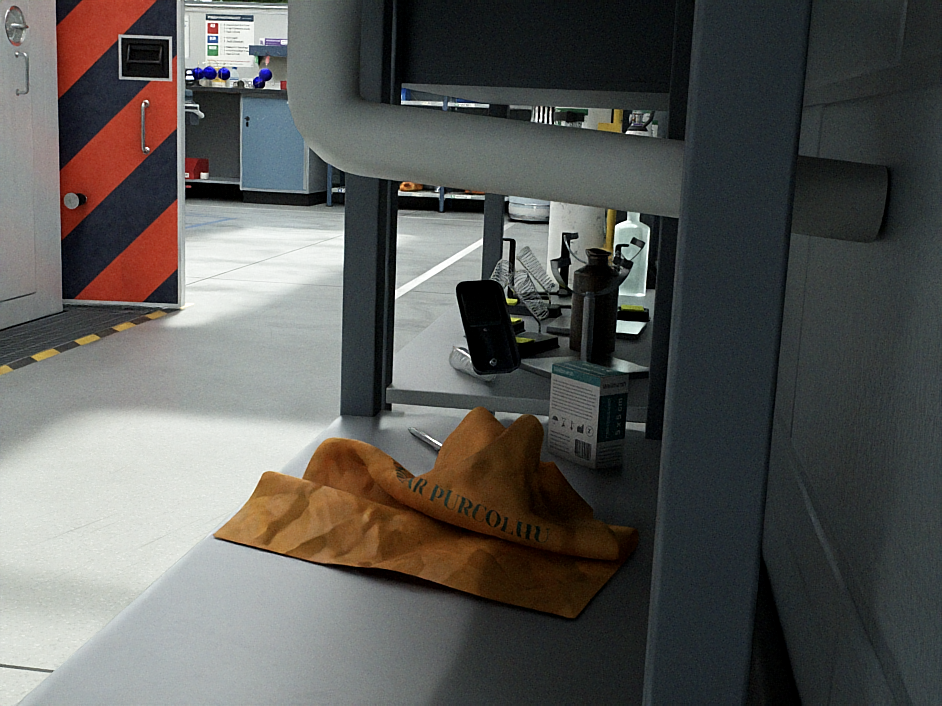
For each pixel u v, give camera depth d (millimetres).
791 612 707
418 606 813
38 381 2843
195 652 729
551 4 1403
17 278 3559
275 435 2449
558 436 1198
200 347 3345
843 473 563
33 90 3575
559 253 4242
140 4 3765
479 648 751
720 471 449
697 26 422
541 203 8199
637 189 513
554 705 681
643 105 2034
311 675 705
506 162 518
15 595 1590
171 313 3895
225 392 2812
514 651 749
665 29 1388
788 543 741
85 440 2352
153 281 3931
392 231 1452
